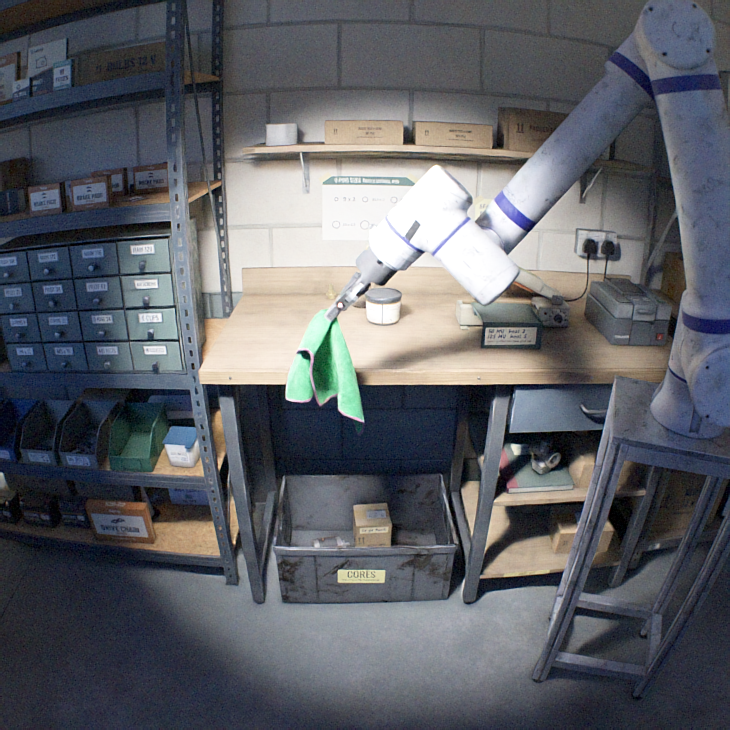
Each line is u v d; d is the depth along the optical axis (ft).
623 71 2.771
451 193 3.121
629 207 5.803
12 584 5.553
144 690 4.563
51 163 5.454
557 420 4.718
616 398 4.002
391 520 6.924
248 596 5.914
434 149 4.908
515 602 5.827
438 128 4.878
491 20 4.949
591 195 5.760
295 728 4.361
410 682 4.891
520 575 5.660
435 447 7.104
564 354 4.738
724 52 4.894
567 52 5.068
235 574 6.001
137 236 4.399
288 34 5.009
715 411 2.820
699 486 5.862
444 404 6.845
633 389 4.132
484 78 5.231
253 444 7.053
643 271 5.990
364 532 6.388
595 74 5.161
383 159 5.612
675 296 5.681
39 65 4.362
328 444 7.062
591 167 5.622
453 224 3.193
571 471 5.549
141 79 3.811
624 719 4.197
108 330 4.745
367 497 6.754
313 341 3.666
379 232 3.359
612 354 4.752
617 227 5.907
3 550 6.063
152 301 4.642
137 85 3.827
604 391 4.606
